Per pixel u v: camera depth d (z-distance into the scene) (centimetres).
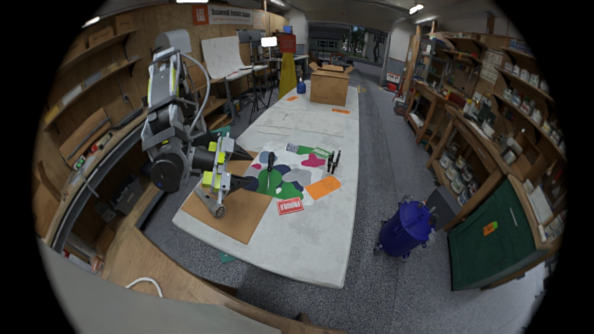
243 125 229.2
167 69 22.8
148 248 24.8
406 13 146.4
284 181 54.7
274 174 56.8
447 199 95.7
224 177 32.9
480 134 71.6
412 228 78.2
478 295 60.4
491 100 75.5
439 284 81.4
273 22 292.8
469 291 67.3
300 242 41.0
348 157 63.8
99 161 52.5
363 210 132.8
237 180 35.0
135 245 24.4
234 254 38.2
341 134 74.9
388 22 254.1
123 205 90.2
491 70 57.9
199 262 99.1
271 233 42.5
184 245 106.5
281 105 99.6
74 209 30.8
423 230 76.2
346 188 53.1
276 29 302.4
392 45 332.9
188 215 44.8
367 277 95.5
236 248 39.1
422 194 143.8
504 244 37.1
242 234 41.9
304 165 60.0
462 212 92.0
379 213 130.4
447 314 61.8
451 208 89.8
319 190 52.2
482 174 104.7
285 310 82.2
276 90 350.1
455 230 94.5
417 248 105.9
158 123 22.1
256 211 47.0
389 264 100.2
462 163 110.6
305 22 350.5
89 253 50.9
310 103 102.3
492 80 62.9
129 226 89.7
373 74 654.0
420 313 70.0
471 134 86.0
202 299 20.4
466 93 117.5
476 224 70.5
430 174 165.0
